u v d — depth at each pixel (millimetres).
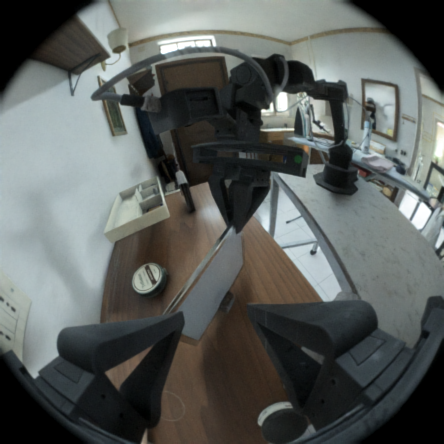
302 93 1847
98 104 391
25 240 99
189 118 78
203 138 2110
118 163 606
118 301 251
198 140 2105
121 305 244
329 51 803
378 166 459
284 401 96
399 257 208
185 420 84
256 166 141
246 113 126
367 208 371
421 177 1383
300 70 108
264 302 224
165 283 274
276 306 64
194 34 968
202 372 149
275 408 82
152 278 262
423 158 1117
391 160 860
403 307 124
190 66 1339
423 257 161
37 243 127
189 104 75
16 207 83
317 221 372
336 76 1060
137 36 678
